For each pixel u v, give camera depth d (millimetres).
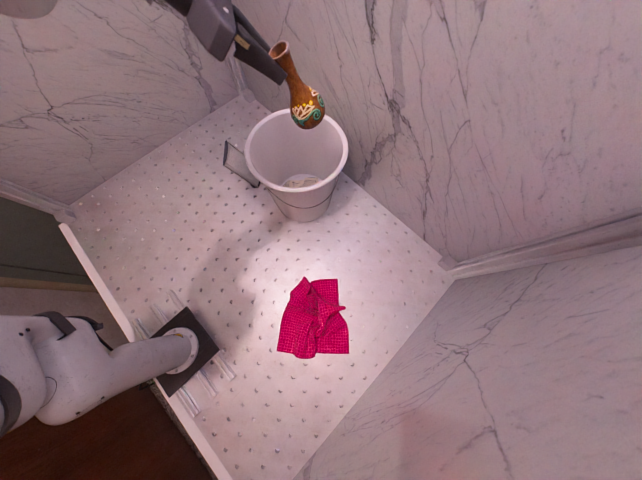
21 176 618
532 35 251
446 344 460
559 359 256
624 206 294
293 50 561
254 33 276
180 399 559
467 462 249
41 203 669
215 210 758
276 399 579
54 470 681
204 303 657
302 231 735
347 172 790
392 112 472
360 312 653
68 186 720
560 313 302
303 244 721
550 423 216
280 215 754
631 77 220
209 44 224
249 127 880
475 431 270
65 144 641
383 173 641
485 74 310
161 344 490
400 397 444
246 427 558
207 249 715
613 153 268
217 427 557
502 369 308
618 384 197
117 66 606
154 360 451
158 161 824
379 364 608
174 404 575
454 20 294
